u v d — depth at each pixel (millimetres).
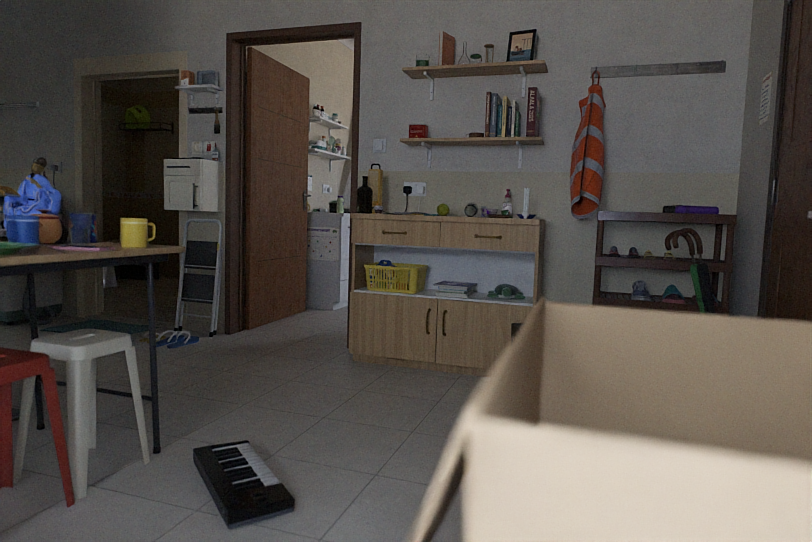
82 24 4099
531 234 2848
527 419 742
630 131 2975
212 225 3857
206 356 3274
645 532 336
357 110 3451
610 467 351
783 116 2211
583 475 354
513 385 569
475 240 2942
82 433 1652
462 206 3291
